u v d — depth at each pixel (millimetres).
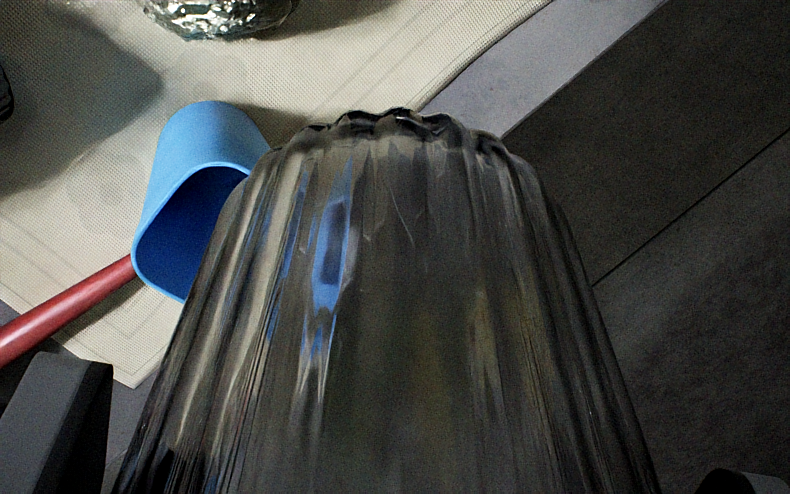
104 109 389
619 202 1454
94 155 399
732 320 1693
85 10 364
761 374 1810
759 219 1568
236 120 377
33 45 366
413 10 405
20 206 402
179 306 455
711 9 1305
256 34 390
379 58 413
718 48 1346
